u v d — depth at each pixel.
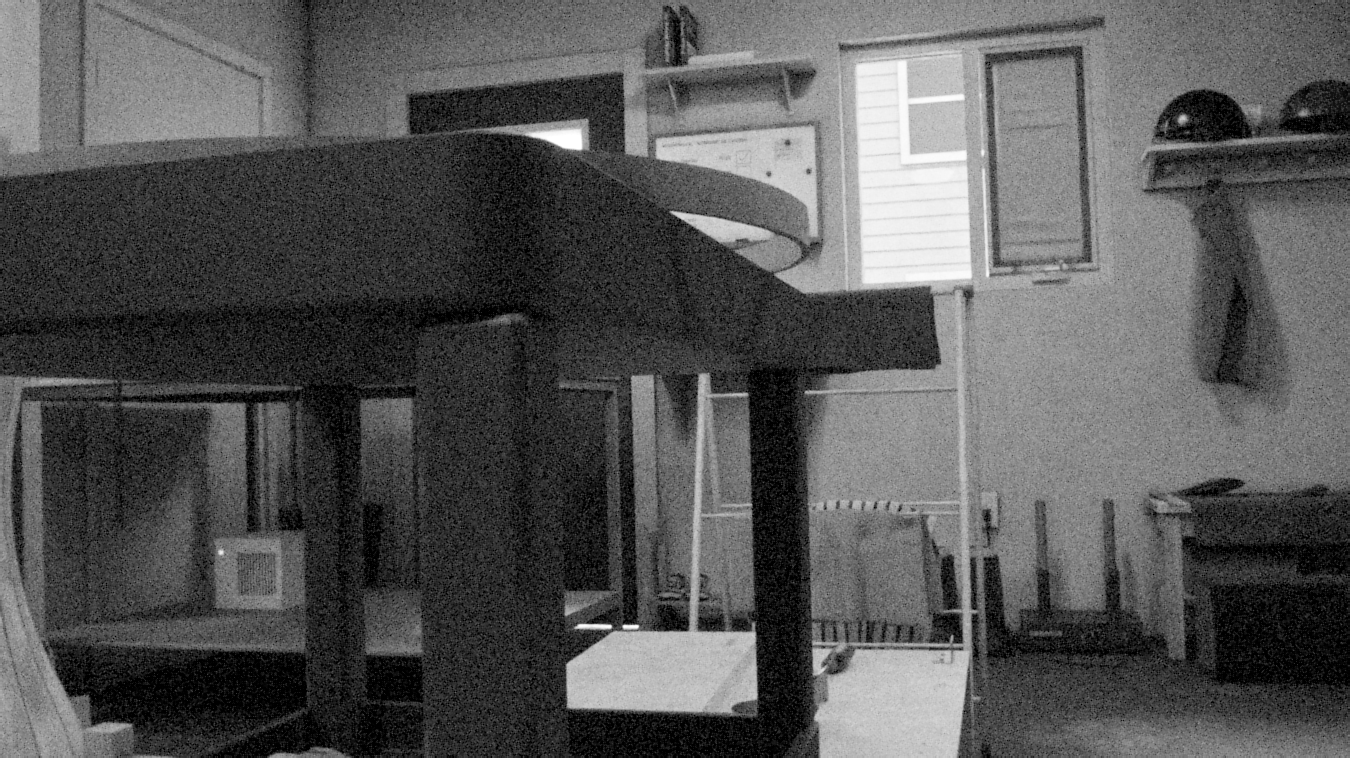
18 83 3.501
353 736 1.063
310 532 1.066
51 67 3.530
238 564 3.686
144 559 3.858
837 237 4.370
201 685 3.708
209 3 4.276
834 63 4.387
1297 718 2.943
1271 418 4.007
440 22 4.765
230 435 4.323
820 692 1.697
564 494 4.596
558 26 4.646
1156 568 4.005
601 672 1.815
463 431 0.411
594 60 4.592
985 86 4.327
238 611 3.630
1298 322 3.994
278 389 2.984
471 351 0.411
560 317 0.448
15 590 1.307
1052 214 4.264
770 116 4.439
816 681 1.692
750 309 0.756
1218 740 2.777
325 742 1.058
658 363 0.826
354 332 0.490
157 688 3.675
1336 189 3.975
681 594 4.330
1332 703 3.075
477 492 0.409
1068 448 4.161
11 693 1.259
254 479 4.211
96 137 3.709
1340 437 3.955
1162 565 4.001
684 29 4.338
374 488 4.783
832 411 4.359
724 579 2.729
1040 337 4.193
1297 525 3.583
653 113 4.546
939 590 2.337
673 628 4.468
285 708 3.377
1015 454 4.203
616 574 3.873
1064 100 4.263
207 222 0.430
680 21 4.343
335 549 1.060
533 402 0.415
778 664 0.964
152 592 3.888
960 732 1.535
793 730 0.960
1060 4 4.202
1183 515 3.701
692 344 0.632
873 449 4.321
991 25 4.259
